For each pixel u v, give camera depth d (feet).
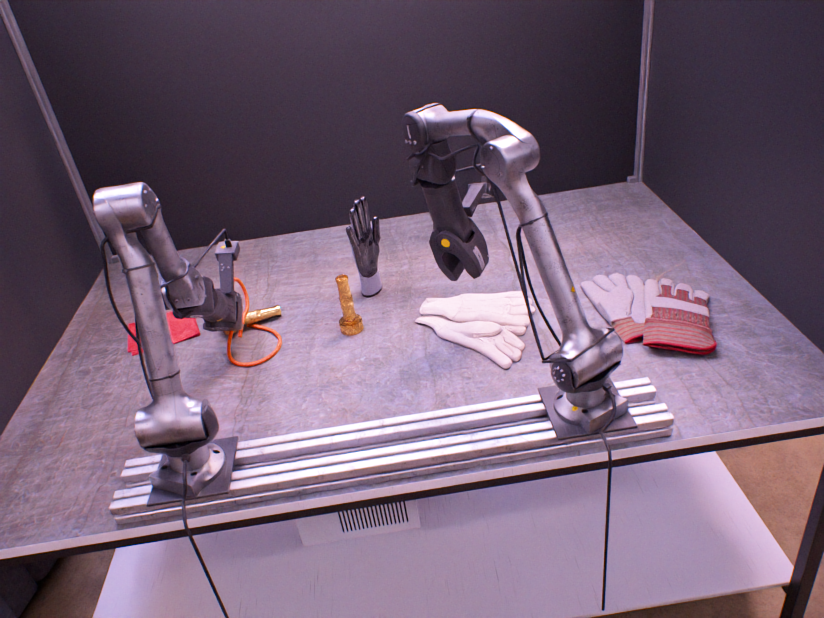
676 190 5.869
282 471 3.694
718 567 4.907
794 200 4.212
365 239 5.160
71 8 5.379
